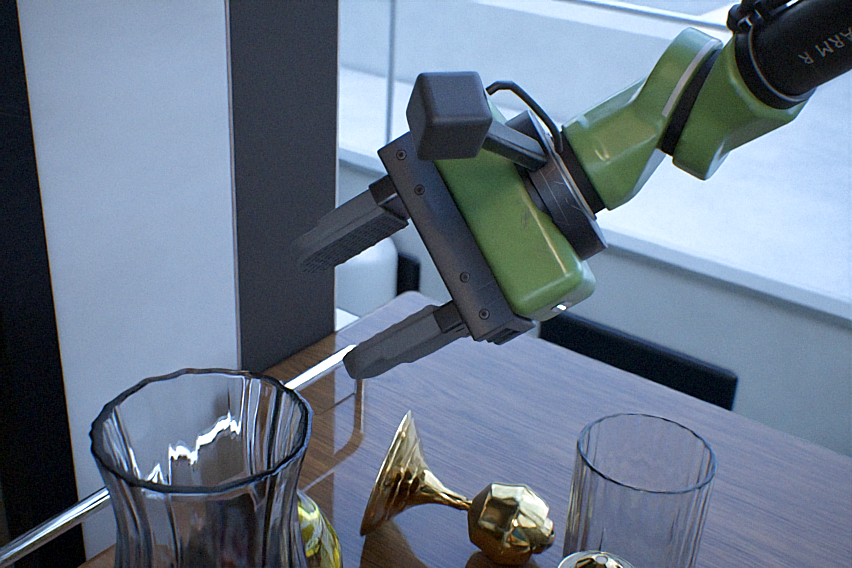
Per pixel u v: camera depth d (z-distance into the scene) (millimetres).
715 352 2746
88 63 635
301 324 888
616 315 2894
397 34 4071
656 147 435
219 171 753
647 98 428
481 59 3872
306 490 621
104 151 665
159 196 714
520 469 649
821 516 716
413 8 4005
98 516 762
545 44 3708
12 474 703
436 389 838
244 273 809
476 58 3884
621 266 2827
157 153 701
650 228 2905
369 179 3274
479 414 809
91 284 690
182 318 769
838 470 764
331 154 849
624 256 2810
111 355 724
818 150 3574
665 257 2701
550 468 651
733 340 2701
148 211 710
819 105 4061
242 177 774
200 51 703
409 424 565
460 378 854
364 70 4197
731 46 403
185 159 723
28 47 599
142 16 656
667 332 2813
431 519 602
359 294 3164
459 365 873
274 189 807
